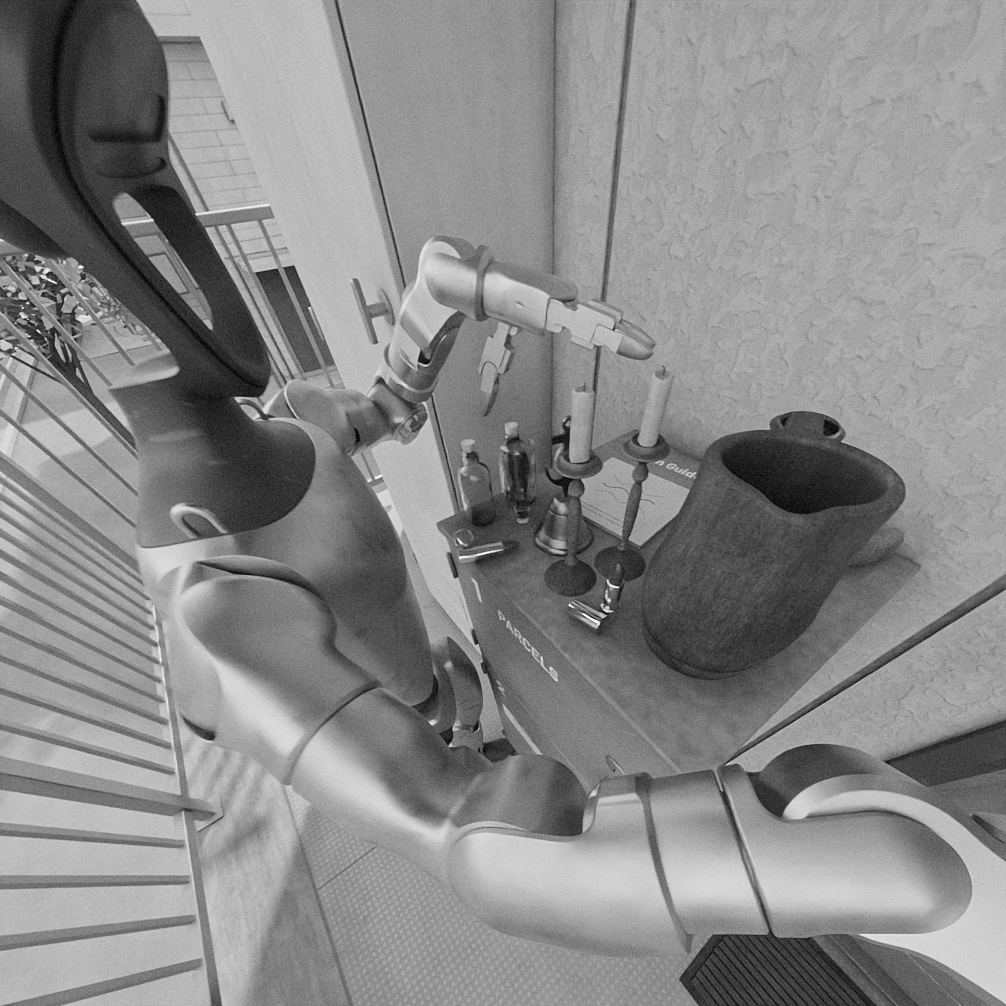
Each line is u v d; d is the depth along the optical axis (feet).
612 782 0.518
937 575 1.278
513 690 2.203
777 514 0.579
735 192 1.185
